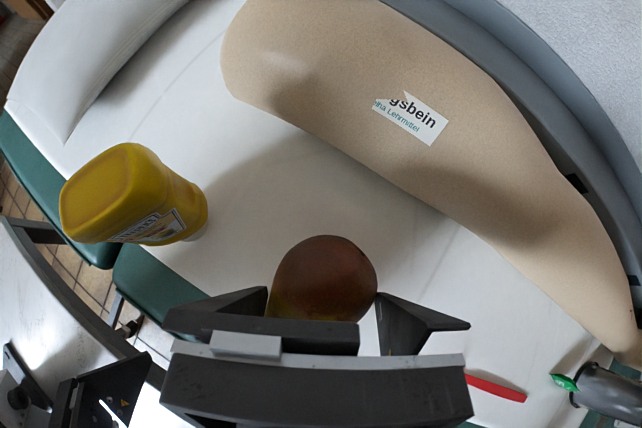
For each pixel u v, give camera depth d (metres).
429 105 0.148
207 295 0.239
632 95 0.214
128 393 0.156
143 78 0.213
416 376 0.077
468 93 0.144
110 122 0.207
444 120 0.150
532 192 0.176
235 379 0.069
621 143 0.283
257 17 0.122
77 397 0.113
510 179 0.171
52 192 0.191
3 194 0.560
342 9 0.124
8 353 0.139
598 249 0.194
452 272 0.284
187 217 0.170
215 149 0.237
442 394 0.073
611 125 0.274
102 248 0.216
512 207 0.185
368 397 0.071
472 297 0.289
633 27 0.118
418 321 0.101
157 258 0.227
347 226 0.262
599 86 0.255
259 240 0.247
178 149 0.229
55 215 0.195
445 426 0.077
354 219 0.263
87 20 0.112
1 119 0.135
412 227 0.275
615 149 0.304
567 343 0.329
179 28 0.217
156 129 0.222
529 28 0.237
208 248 0.238
